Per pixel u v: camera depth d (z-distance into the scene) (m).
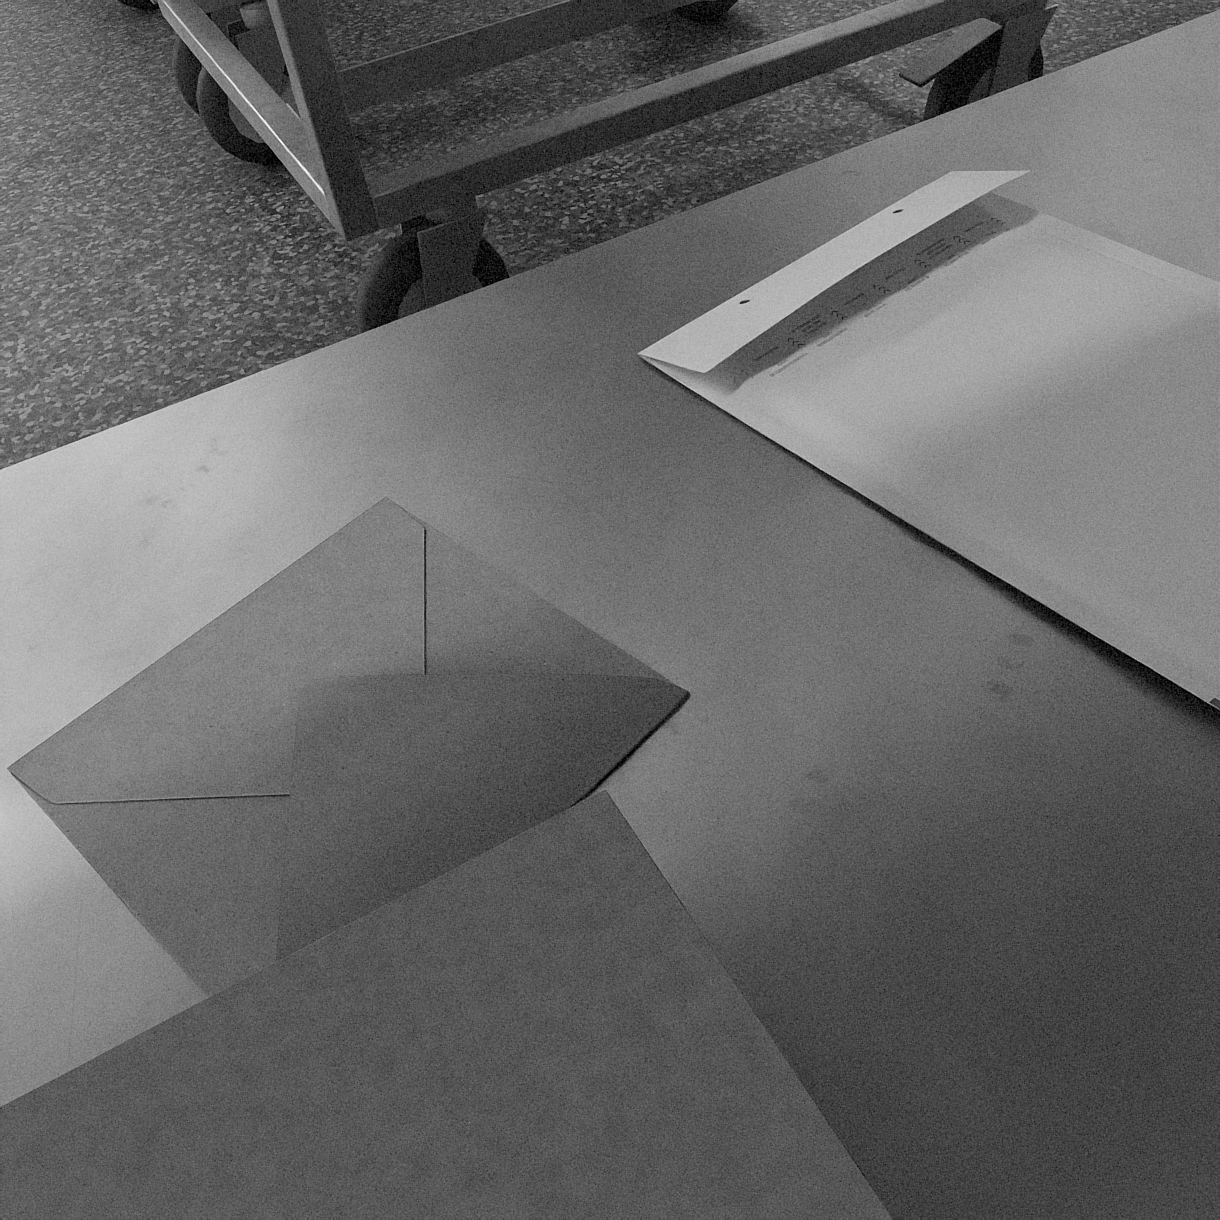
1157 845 0.304
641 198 1.059
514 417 0.453
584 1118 0.195
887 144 0.574
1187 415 0.409
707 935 0.299
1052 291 0.468
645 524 0.405
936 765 0.327
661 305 0.497
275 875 0.318
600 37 1.317
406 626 0.377
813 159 1.078
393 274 0.807
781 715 0.344
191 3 1.019
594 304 0.502
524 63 1.288
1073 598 0.360
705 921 0.301
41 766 0.354
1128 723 0.330
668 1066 0.200
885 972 0.287
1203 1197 0.247
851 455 0.415
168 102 1.308
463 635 0.373
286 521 0.424
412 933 0.221
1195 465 0.392
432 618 0.379
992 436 0.411
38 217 1.146
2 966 0.312
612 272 0.518
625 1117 0.194
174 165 1.197
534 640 0.369
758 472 0.418
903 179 0.550
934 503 0.394
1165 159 0.539
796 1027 0.280
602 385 0.462
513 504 0.419
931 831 0.313
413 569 0.396
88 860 0.330
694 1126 0.192
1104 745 0.326
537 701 0.344
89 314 1.012
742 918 0.301
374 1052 0.206
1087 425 0.411
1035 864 0.303
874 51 0.869
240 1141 0.198
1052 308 0.460
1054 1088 0.265
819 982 0.287
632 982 0.210
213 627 0.387
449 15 1.406
